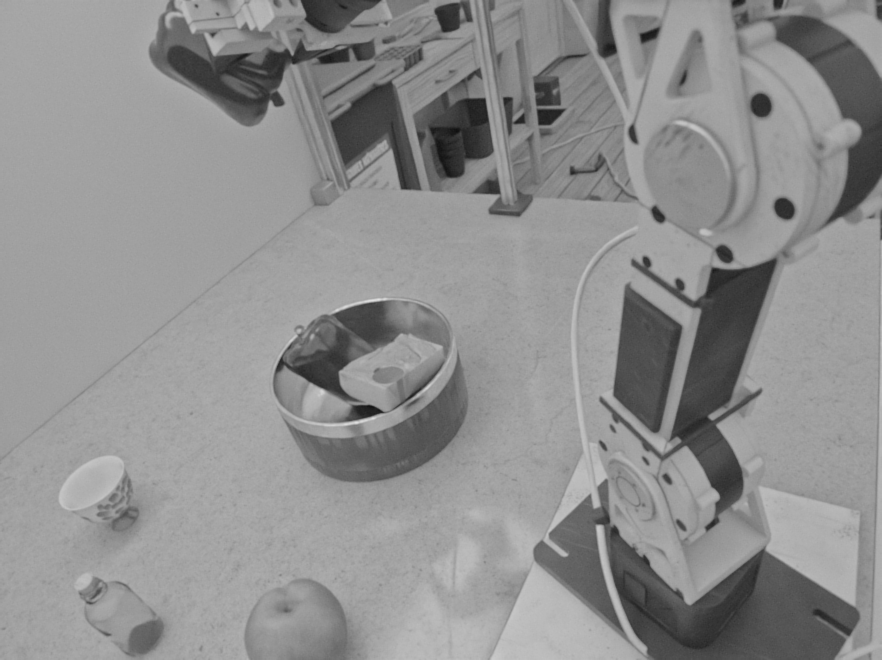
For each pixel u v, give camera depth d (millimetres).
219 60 453
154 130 905
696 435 331
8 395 787
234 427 744
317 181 1226
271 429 727
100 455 755
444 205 1102
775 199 198
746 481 357
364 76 1627
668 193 227
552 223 970
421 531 571
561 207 1006
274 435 718
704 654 415
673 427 332
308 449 628
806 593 432
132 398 837
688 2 185
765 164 196
